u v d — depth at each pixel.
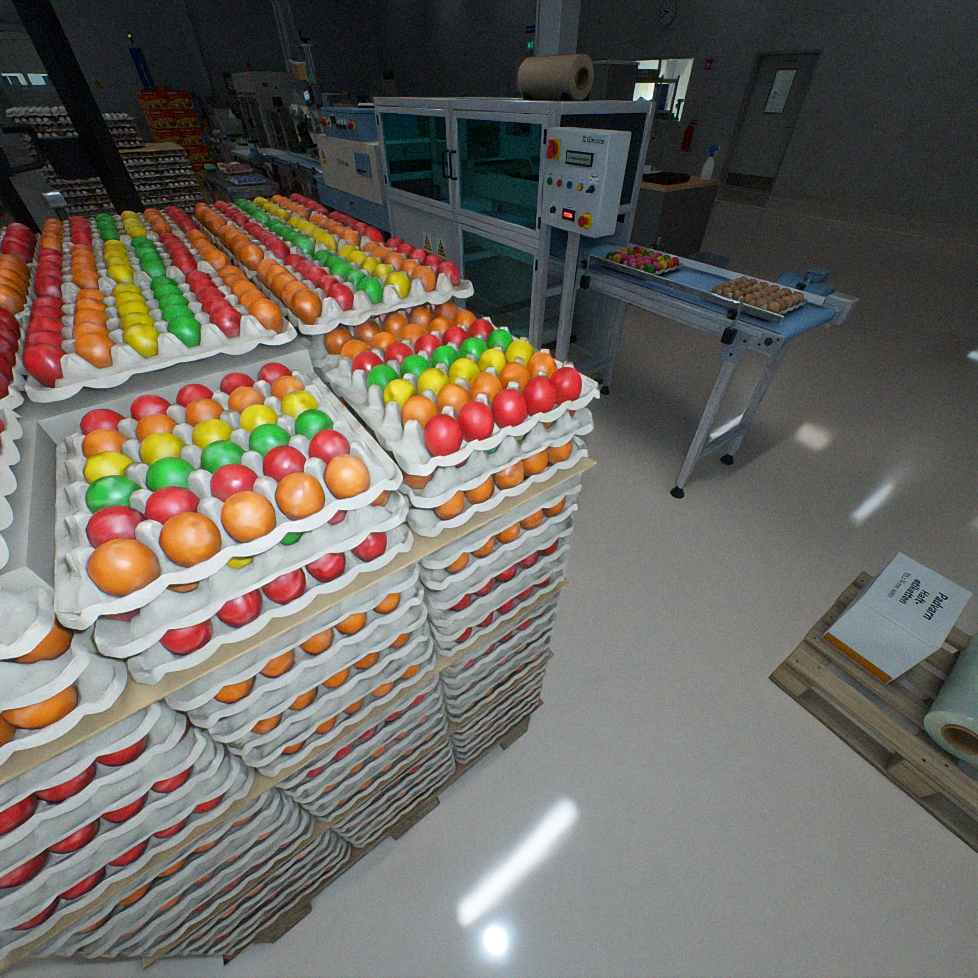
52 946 0.520
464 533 0.552
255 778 0.619
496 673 0.923
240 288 0.630
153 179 4.154
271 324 0.587
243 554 0.373
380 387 0.530
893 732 1.242
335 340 0.631
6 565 0.326
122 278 0.694
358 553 0.481
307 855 0.861
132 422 0.473
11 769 0.356
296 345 0.609
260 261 0.716
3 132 1.855
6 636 0.317
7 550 0.317
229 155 6.784
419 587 0.593
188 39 13.928
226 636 0.415
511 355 0.600
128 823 0.479
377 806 0.930
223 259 0.762
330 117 3.368
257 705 0.523
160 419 0.462
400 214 3.083
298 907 0.985
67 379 0.482
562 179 1.778
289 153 5.675
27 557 0.334
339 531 0.451
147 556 0.344
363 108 3.233
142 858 0.532
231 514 0.364
